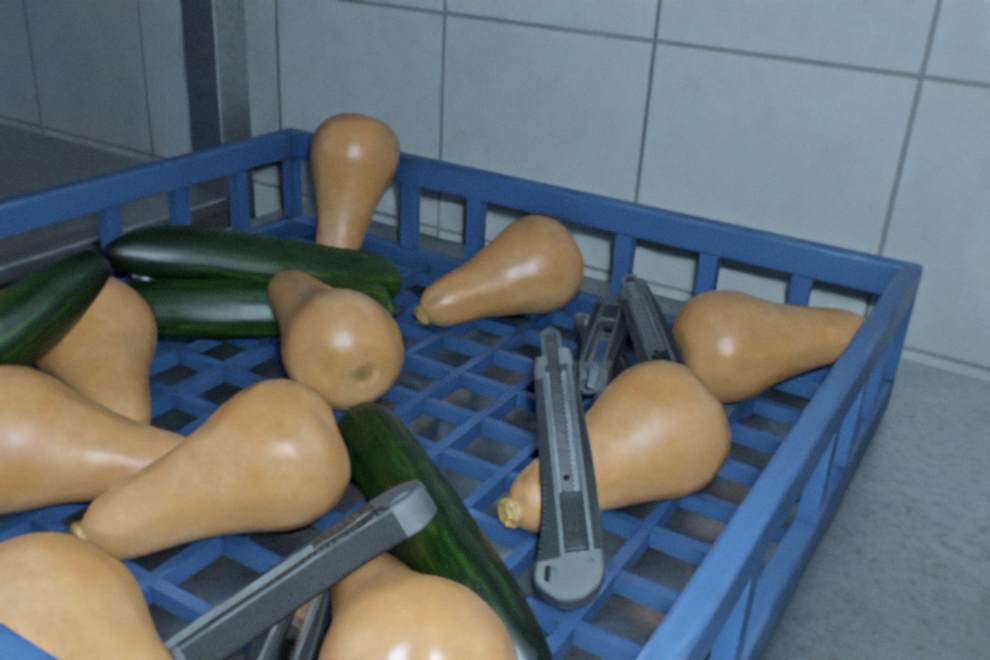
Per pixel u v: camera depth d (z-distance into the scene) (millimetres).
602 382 551
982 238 690
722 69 746
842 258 591
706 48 747
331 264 653
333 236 701
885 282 583
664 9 754
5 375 431
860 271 588
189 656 345
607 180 829
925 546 491
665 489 458
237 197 762
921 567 475
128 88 1107
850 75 699
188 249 611
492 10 832
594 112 814
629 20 771
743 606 346
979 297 704
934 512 519
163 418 566
